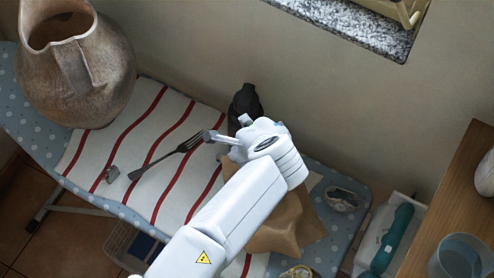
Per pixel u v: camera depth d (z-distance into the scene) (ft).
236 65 5.024
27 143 5.408
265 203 3.257
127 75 4.788
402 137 4.672
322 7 4.080
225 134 5.422
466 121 4.160
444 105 4.139
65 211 7.602
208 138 3.946
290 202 5.066
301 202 5.059
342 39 4.112
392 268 4.840
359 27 4.023
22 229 8.086
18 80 4.765
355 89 4.481
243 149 3.967
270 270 4.997
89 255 7.956
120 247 7.861
